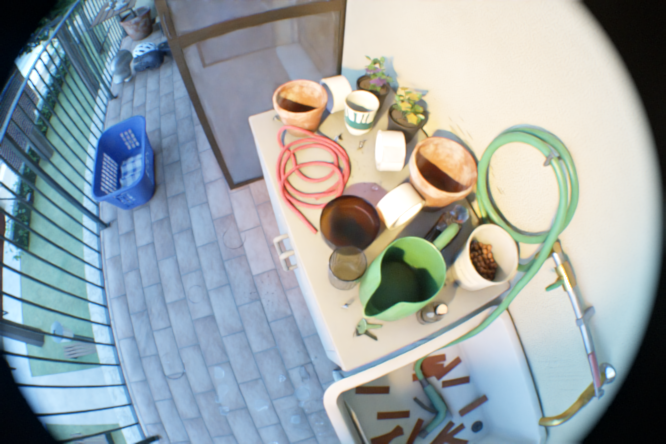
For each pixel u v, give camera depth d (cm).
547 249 40.3
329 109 78.4
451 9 47.9
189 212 166.4
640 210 24.6
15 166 97.9
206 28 79.8
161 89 210.9
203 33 81.1
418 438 72.1
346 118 71.1
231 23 81.9
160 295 146.4
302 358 136.2
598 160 31.0
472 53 49.5
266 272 153.3
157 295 146.4
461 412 74.3
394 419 75.3
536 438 49.4
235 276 152.1
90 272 149.3
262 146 74.4
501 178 56.7
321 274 61.8
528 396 54.3
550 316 49.9
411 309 45.7
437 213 67.5
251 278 151.8
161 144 186.9
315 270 62.1
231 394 127.5
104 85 192.7
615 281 31.4
